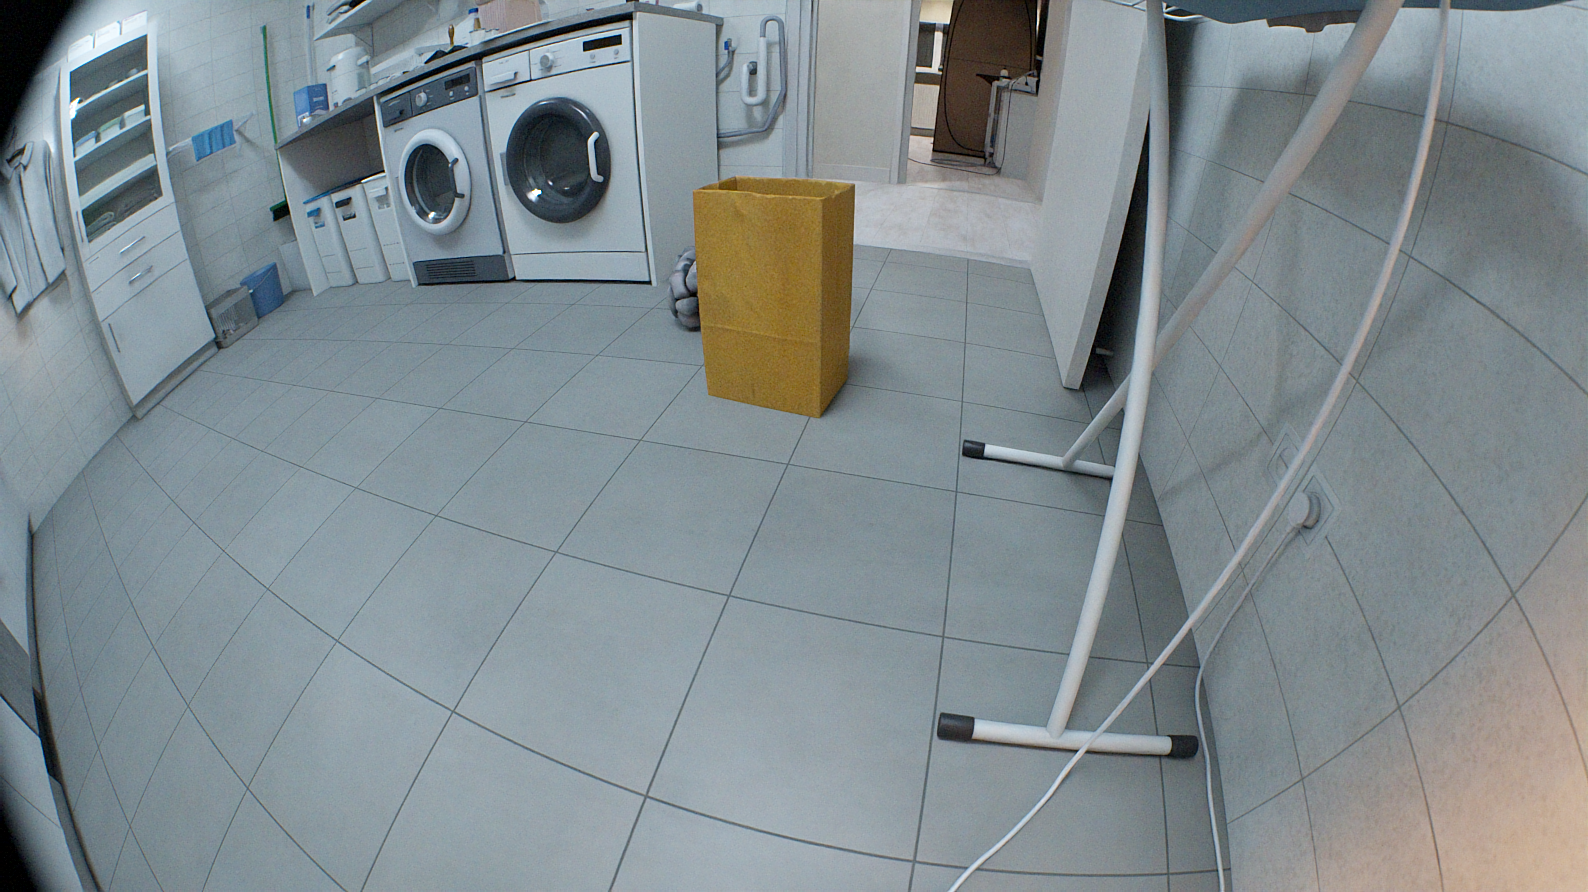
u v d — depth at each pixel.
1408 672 0.288
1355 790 0.304
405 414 1.038
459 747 0.509
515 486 0.875
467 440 0.971
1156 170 0.464
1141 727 0.597
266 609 0.577
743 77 1.552
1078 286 1.167
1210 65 0.699
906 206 2.648
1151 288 0.485
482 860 0.413
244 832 0.301
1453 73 0.187
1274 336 0.584
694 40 1.369
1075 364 1.181
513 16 1.216
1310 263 0.495
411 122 1.278
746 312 0.970
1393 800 0.254
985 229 2.384
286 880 0.289
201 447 0.888
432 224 1.513
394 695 0.538
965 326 1.464
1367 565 0.374
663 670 0.638
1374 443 0.384
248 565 0.633
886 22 2.504
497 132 1.310
